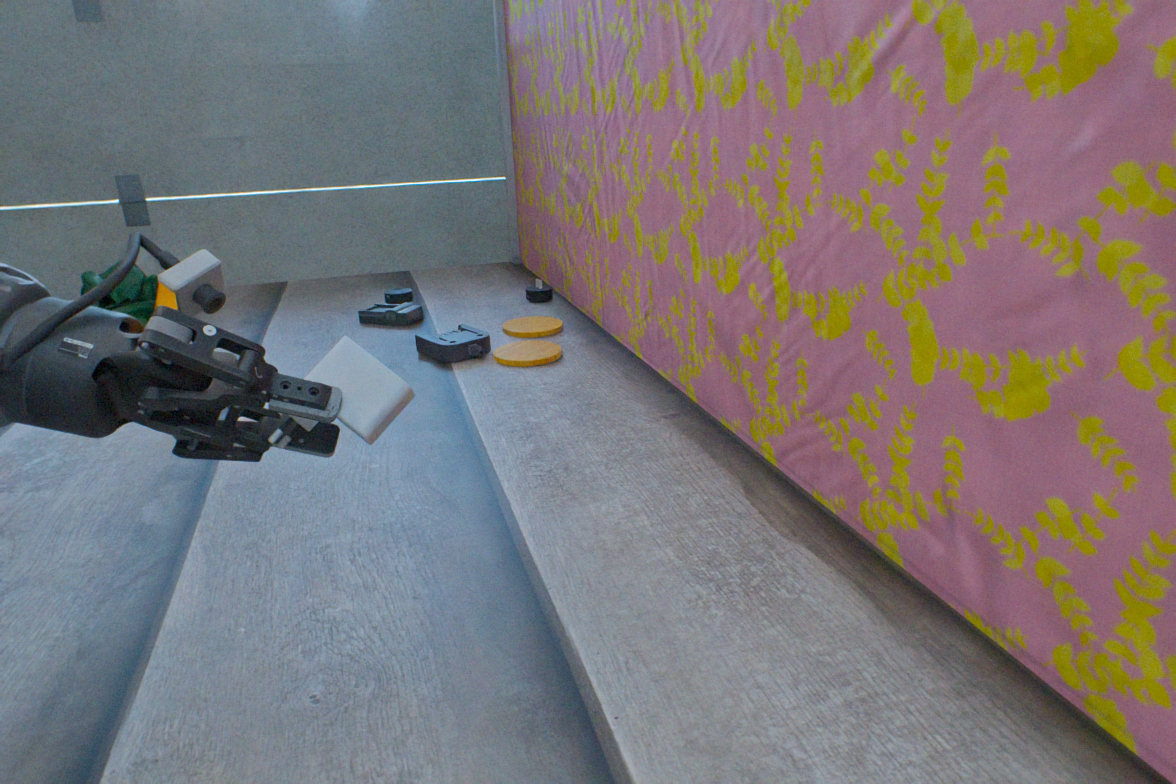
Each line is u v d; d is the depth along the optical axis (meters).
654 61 0.889
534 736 0.426
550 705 0.448
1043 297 0.418
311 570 0.592
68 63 1.986
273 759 0.417
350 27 2.155
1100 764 0.394
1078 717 0.425
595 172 1.160
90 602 0.563
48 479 0.766
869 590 0.542
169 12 2.017
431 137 2.315
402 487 0.721
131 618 0.542
